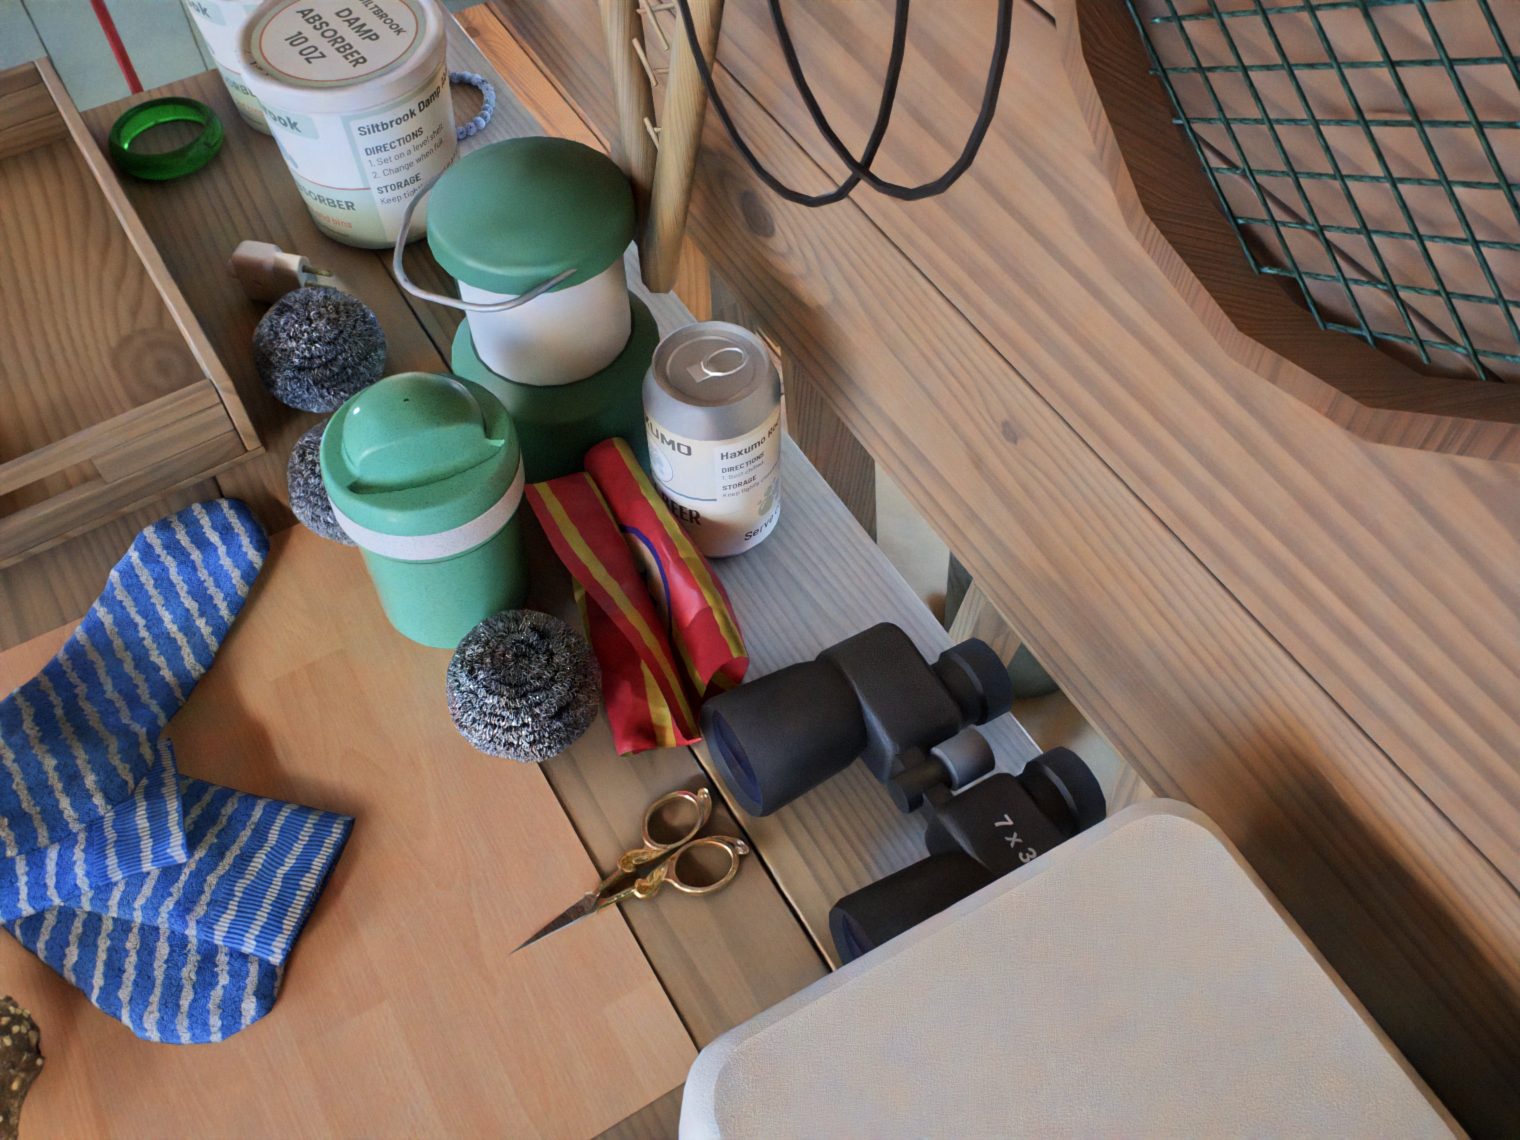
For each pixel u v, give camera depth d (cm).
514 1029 57.0
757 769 58.6
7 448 74.9
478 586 63.0
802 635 68.3
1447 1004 45.7
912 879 55.8
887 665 61.9
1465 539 36.0
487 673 60.6
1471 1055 45.8
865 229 58.3
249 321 81.3
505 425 60.1
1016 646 121.9
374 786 63.5
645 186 64.0
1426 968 45.9
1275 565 43.6
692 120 57.4
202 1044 56.7
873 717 60.5
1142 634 52.7
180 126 92.0
